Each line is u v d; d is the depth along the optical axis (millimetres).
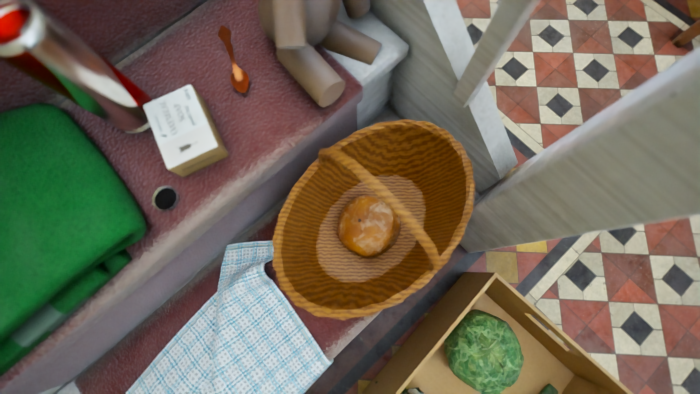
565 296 699
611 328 681
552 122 800
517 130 797
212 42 433
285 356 506
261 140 396
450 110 467
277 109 406
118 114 358
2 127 352
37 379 423
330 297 446
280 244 406
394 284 449
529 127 798
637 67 832
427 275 389
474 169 532
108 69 326
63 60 281
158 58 429
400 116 612
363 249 490
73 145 367
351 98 412
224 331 488
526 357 666
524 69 839
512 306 616
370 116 590
